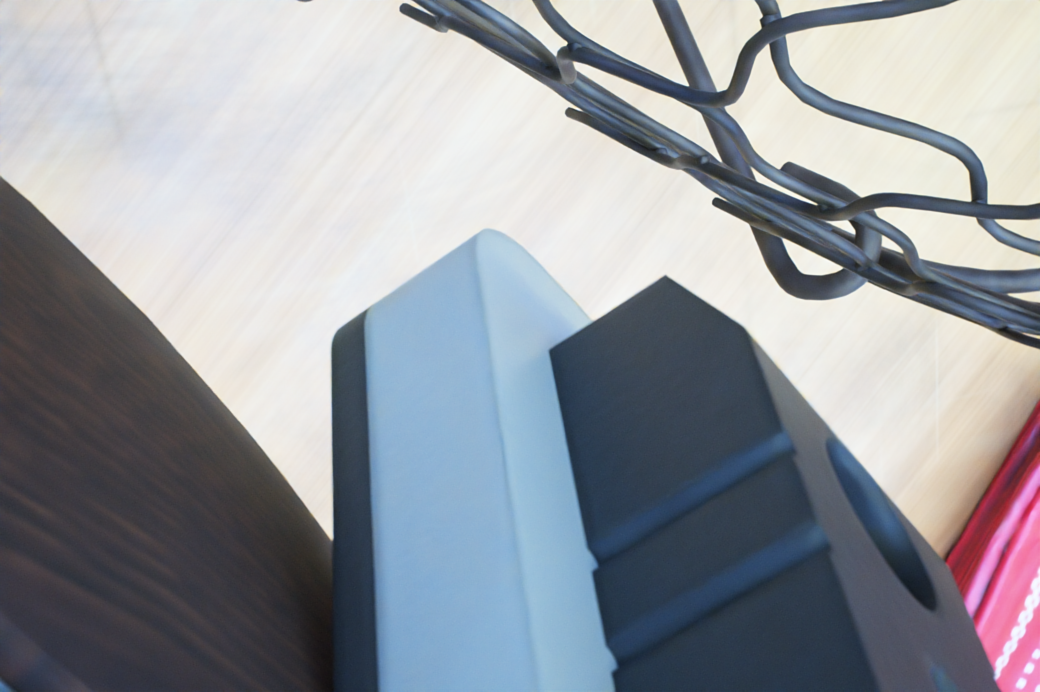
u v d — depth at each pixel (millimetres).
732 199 222
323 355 321
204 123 294
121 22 281
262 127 299
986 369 396
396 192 314
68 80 281
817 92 148
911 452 396
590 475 52
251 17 290
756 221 228
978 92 364
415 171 314
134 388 52
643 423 52
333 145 306
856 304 372
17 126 280
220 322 309
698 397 51
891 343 381
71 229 291
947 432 399
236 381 315
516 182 324
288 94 298
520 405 52
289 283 312
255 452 64
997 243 383
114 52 283
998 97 367
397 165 312
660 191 339
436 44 307
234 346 312
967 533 408
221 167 298
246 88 295
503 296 57
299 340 317
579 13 317
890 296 375
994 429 405
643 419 52
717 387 51
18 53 276
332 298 317
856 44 346
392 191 314
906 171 364
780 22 135
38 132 282
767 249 242
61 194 288
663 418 51
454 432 51
